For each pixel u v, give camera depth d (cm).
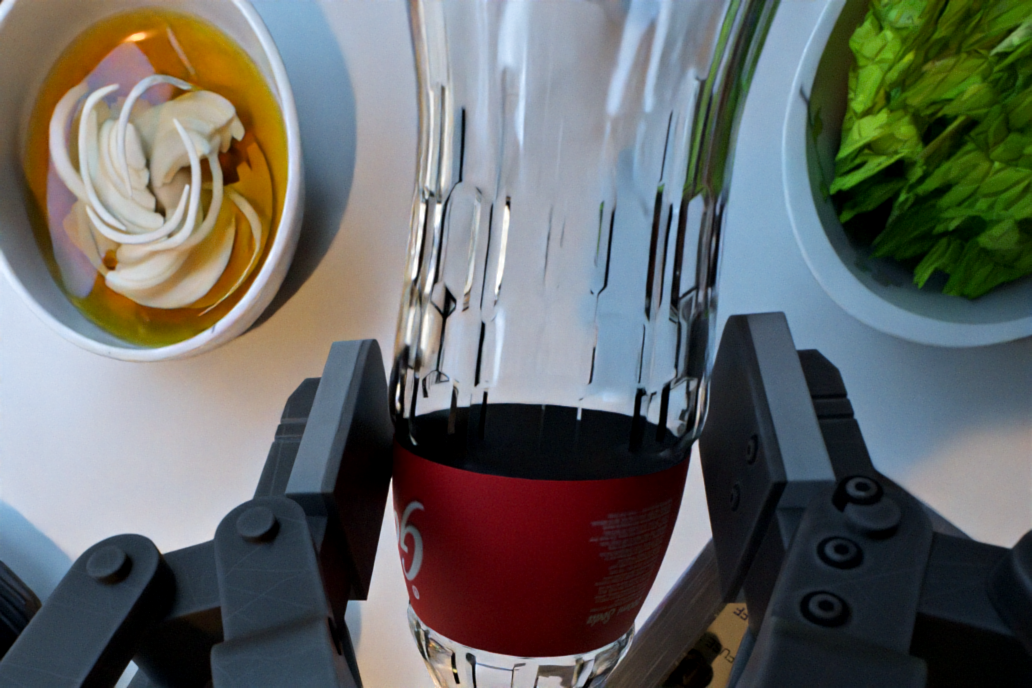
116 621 7.5
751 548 8.3
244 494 30.2
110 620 7.5
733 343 9.1
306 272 27.4
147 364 29.4
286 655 6.3
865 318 21.1
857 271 21.2
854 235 22.5
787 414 7.9
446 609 11.1
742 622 32.1
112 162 25.3
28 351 30.0
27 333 29.8
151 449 30.3
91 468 31.0
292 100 22.7
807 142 20.4
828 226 21.1
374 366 10.2
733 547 8.8
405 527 11.0
